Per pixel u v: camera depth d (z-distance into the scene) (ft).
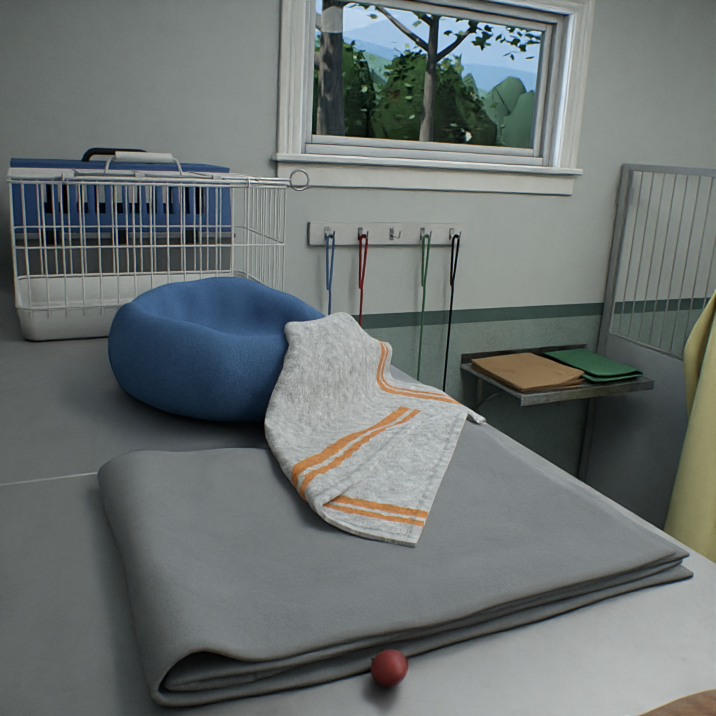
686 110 8.911
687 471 7.416
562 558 1.899
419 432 2.722
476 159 7.985
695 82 8.852
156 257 5.244
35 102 5.898
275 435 2.512
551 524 2.128
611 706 1.483
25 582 1.791
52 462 2.466
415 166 7.406
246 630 1.546
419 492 2.277
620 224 8.766
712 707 1.038
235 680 1.455
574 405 9.454
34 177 3.627
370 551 1.951
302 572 1.835
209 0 6.251
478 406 8.740
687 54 8.678
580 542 2.003
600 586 1.859
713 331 7.064
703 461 7.318
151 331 2.856
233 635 1.504
